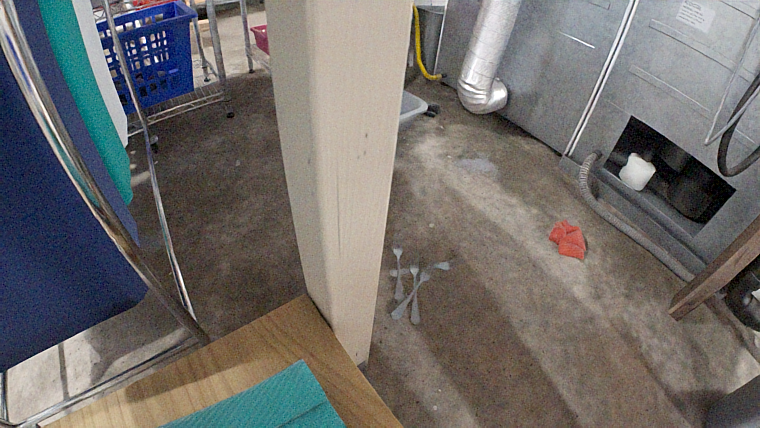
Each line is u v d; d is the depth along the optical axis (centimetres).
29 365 40.3
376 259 29.1
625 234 80.4
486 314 61.2
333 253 24.0
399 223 76.6
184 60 87.1
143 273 29.2
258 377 28.4
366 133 18.3
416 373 52.3
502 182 91.2
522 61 98.3
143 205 73.6
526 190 89.7
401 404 48.3
